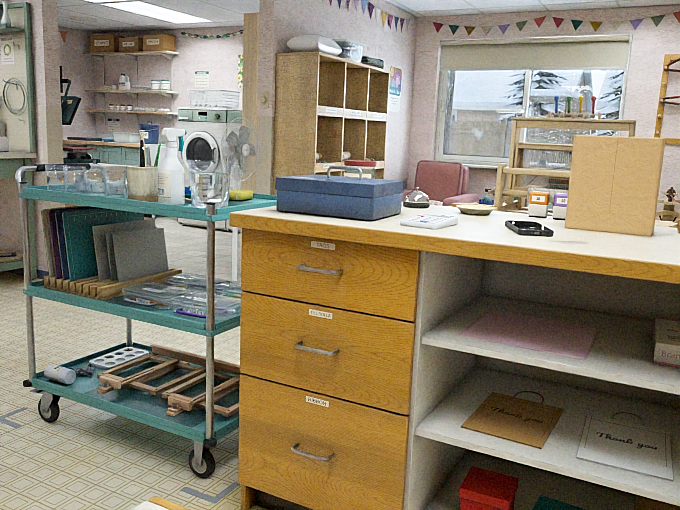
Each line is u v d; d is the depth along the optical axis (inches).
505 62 242.49
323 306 64.54
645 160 61.24
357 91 196.05
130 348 106.64
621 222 63.01
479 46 246.31
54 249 89.52
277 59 172.36
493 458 80.89
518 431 62.65
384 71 202.72
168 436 91.84
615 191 62.87
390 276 60.35
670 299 69.48
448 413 66.46
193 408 85.69
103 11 274.01
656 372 54.02
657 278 48.38
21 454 85.12
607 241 57.60
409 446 62.85
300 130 172.10
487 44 244.84
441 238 56.03
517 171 126.74
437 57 254.34
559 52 233.06
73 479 79.69
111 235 90.22
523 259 52.92
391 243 58.35
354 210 64.40
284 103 173.26
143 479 80.38
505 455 58.72
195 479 80.90
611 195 63.09
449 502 70.66
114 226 92.41
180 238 256.70
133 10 269.31
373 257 60.91
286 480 69.71
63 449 86.90
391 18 233.56
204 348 129.31
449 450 75.04
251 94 185.81
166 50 306.62
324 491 67.51
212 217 72.61
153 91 314.00
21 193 87.47
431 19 253.33
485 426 63.43
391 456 63.06
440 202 237.68
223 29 300.41
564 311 72.47
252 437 71.12
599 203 63.71
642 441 61.74
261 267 67.26
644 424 65.60
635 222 62.42
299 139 172.64
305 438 67.70
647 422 66.38
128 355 103.65
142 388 89.71
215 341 133.87
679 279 47.68
